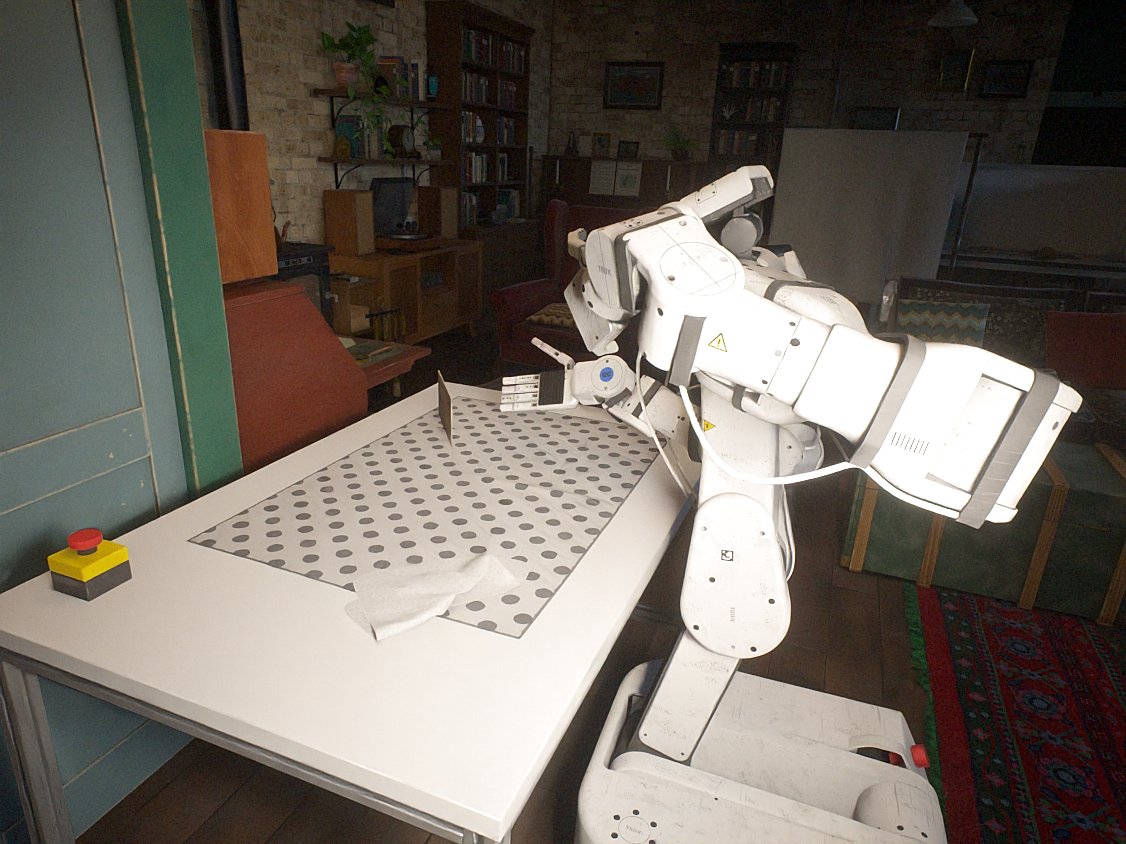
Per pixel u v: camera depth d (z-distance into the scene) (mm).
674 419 1344
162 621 996
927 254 4892
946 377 581
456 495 1389
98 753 1466
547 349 1568
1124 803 1731
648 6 6741
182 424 1497
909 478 598
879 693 2054
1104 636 2346
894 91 6264
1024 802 1717
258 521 1263
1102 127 9213
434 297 4965
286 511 1301
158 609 1021
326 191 4346
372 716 846
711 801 1213
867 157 4849
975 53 5994
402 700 872
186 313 1441
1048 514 2350
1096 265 4913
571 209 4484
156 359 1428
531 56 6776
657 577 2563
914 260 4928
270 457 1757
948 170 4712
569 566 1167
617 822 1167
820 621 2362
